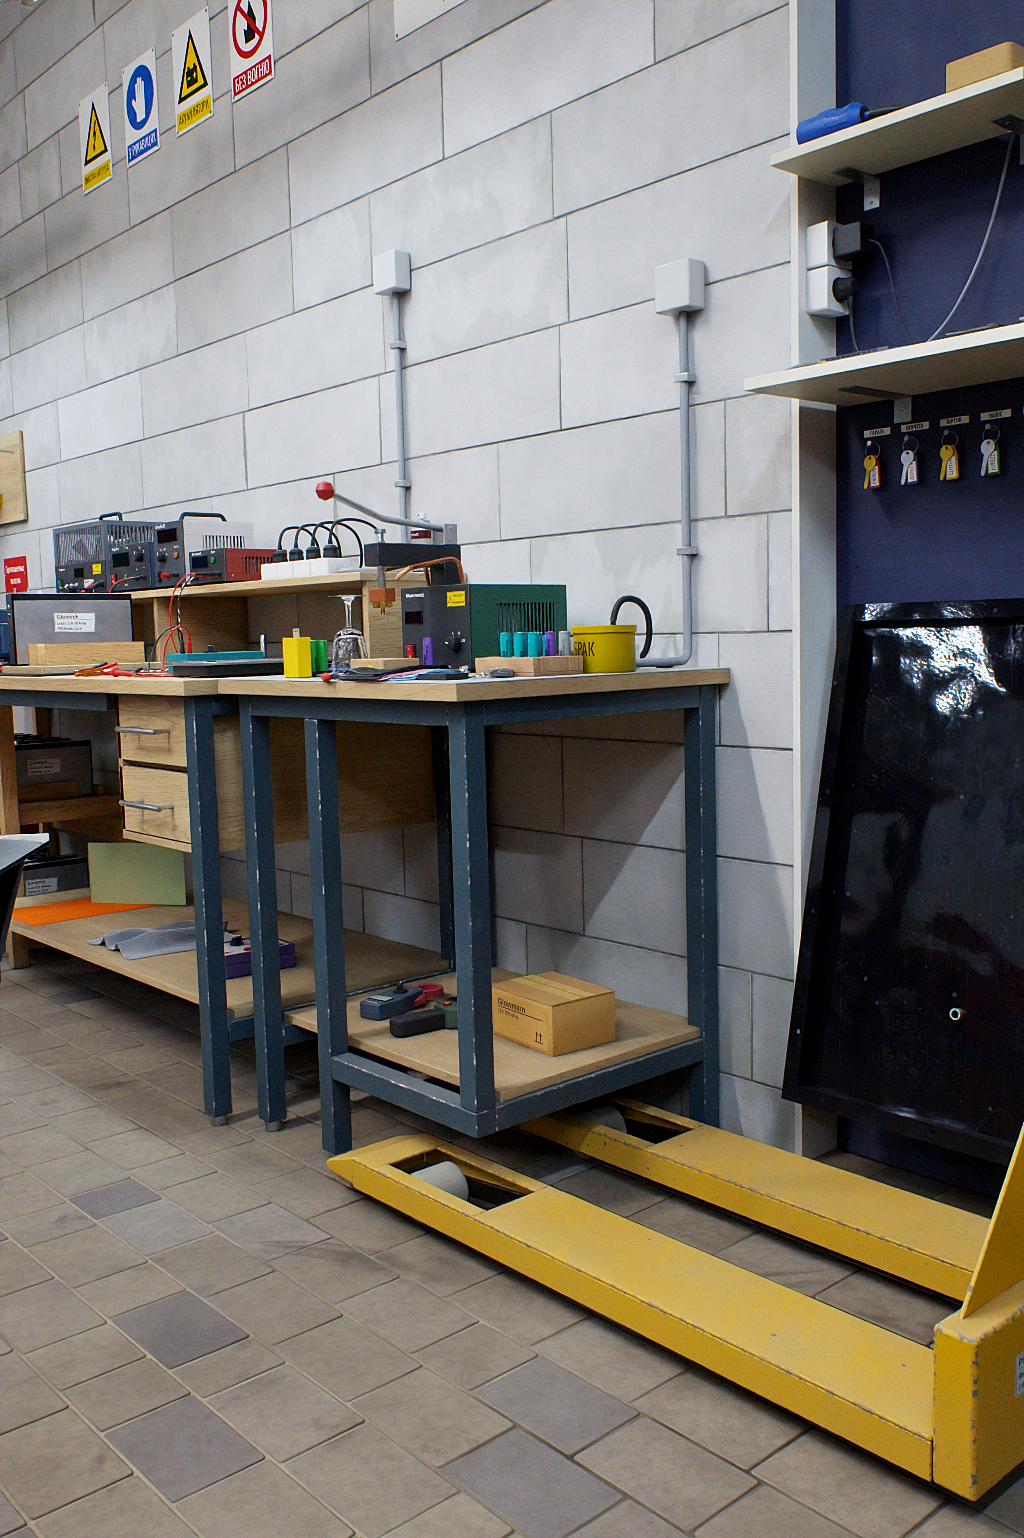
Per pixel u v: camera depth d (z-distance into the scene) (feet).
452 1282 6.356
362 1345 5.813
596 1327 5.919
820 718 7.497
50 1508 4.768
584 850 8.787
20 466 15.049
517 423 8.901
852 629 7.325
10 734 12.561
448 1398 5.393
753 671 7.608
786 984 7.630
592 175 8.199
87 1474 4.958
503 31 8.677
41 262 14.283
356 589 10.455
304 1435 5.166
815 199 7.187
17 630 10.305
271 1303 6.200
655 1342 5.783
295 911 11.569
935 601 6.964
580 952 8.900
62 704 9.631
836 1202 6.470
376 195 9.824
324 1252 6.702
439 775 9.547
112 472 13.460
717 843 7.919
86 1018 10.997
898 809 7.105
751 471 7.497
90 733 14.396
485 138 8.896
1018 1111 6.423
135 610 13.129
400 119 9.544
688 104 7.598
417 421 9.704
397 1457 5.016
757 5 7.190
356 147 9.962
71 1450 5.107
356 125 9.938
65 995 11.727
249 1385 5.528
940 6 6.753
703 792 7.728
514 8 8.576
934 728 7.004
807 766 7.445
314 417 10.687
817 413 7.311
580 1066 7.248
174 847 8.657
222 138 11.345
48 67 13.745
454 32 9.026
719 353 7.592
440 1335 5.876
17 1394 5.500
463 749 6.547
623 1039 7.695
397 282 9.526
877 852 7.168
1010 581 6.745
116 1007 11.308
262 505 11.386
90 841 14.644
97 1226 7.065
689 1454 4.986
